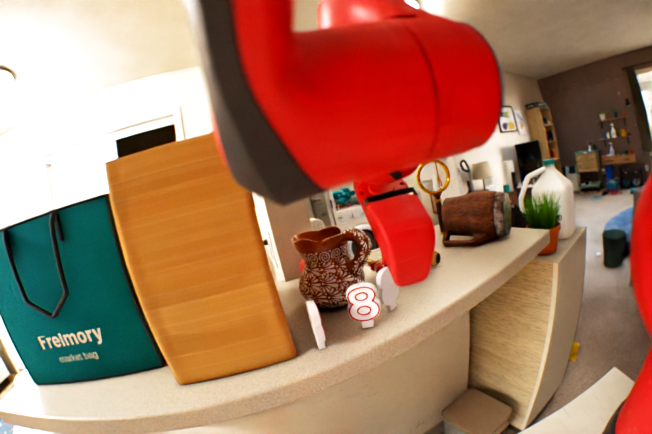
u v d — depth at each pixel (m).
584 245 0.595
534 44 2.229
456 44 0.104
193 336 0.297
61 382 0.248
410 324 0.352
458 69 0.104
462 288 0.405
